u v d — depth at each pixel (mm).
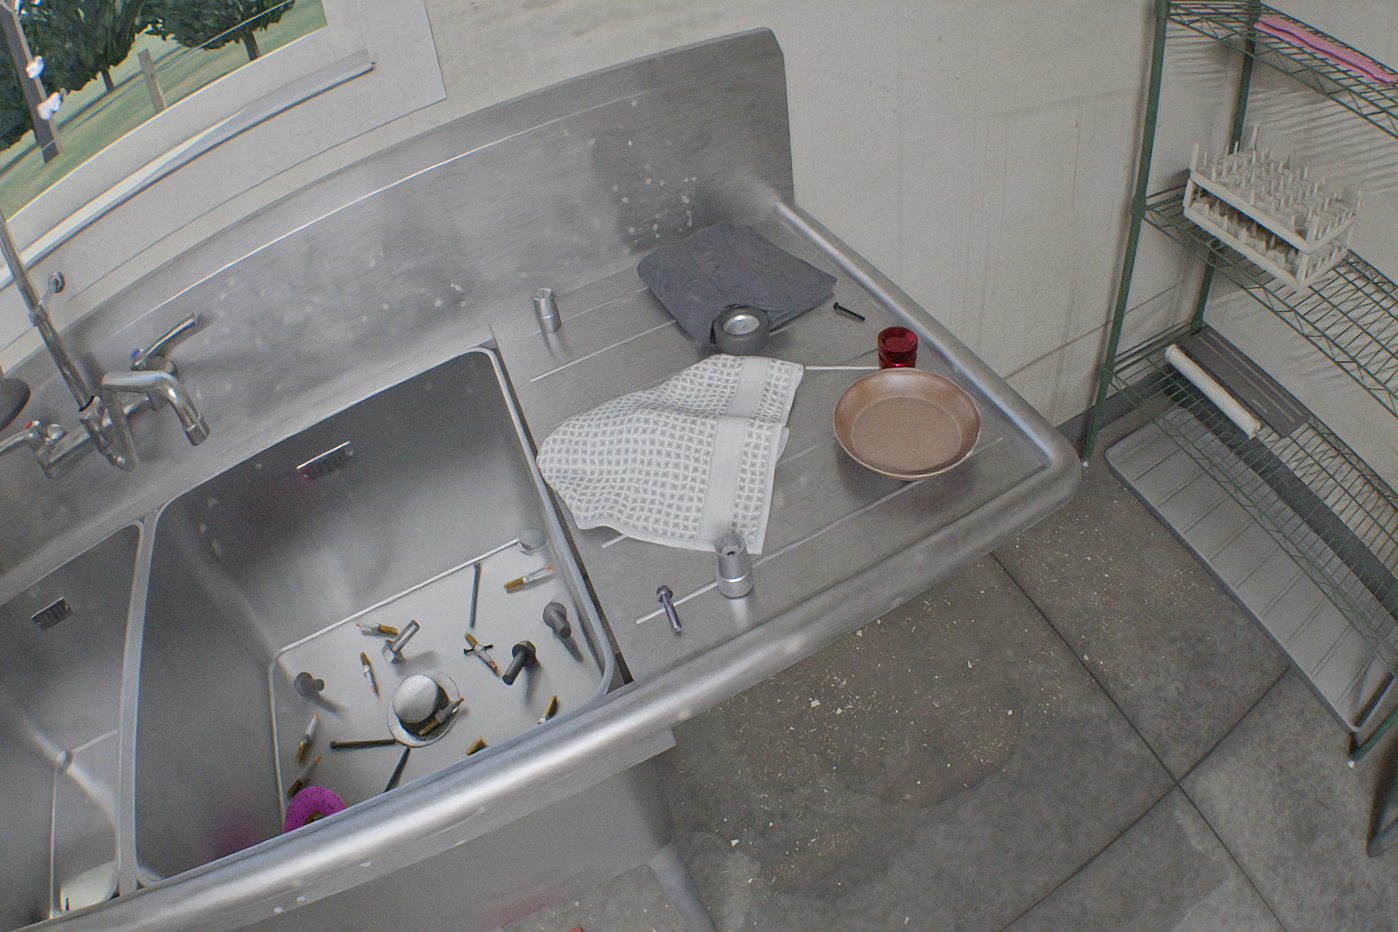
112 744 934
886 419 776
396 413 946
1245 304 1667
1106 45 1231
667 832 820
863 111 1110
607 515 710
